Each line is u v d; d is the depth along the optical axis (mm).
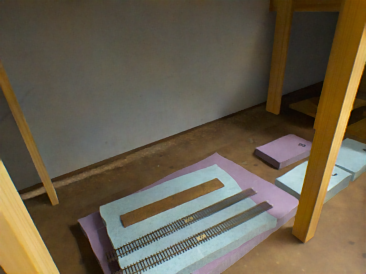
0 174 201
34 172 853
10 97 618
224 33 1059
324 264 569
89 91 847
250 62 1209
